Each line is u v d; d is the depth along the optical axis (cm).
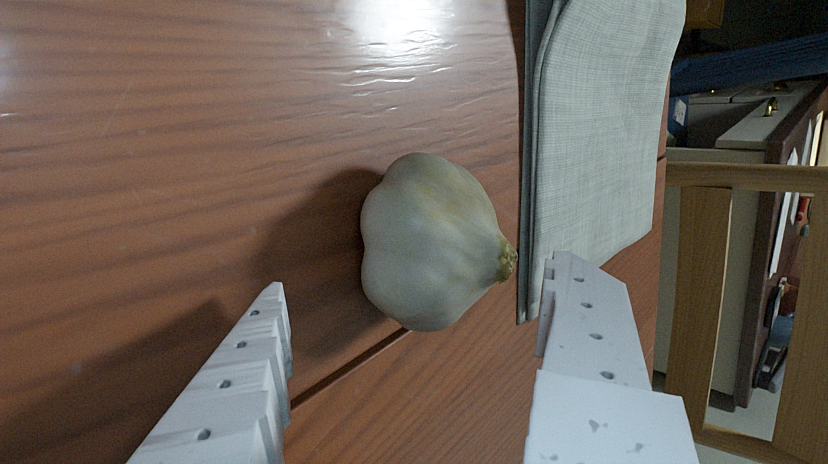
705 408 62.7
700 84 102.3
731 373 102.9
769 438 95.9
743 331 96.8
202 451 6.4
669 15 25.4
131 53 8.7
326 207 12.5
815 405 56.7
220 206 10.4
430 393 17.1
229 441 6.5
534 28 18.2
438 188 11.7
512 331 20.9
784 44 118.7
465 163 16.7
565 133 20.7
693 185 56.1
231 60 10.1
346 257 13.2
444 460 18.4
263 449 7.0
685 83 104.5
